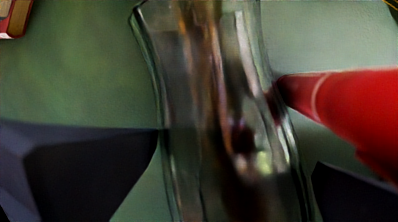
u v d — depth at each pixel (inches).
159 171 6.52
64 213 1.97
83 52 6.40
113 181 2.95
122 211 6.85
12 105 7.02
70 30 6.38
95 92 6.49
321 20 5.56
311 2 5.54
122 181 3.22
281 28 5.72
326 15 5.53
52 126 2.28
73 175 2.08
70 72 6.52
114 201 3.08
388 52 5.38
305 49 5.71
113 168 2.88
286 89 4.46
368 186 2.65
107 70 6.37
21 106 6.95
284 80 4.97
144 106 6.36
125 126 6.49
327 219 3.39
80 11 6.28
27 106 6.90
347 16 5.45
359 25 5.43
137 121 6.43
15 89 6.92
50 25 6.45
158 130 4.41
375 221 2.22
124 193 3.36
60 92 6.64
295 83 3.94
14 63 6.82
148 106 6.34
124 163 3.16
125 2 6.10
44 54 6.58
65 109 6.68
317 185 4.03
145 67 6.23
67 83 6.57
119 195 3.21
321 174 4.00
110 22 6.21
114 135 2.76
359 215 2.63
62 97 6.65
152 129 4.12
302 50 5.72
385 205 2.15
